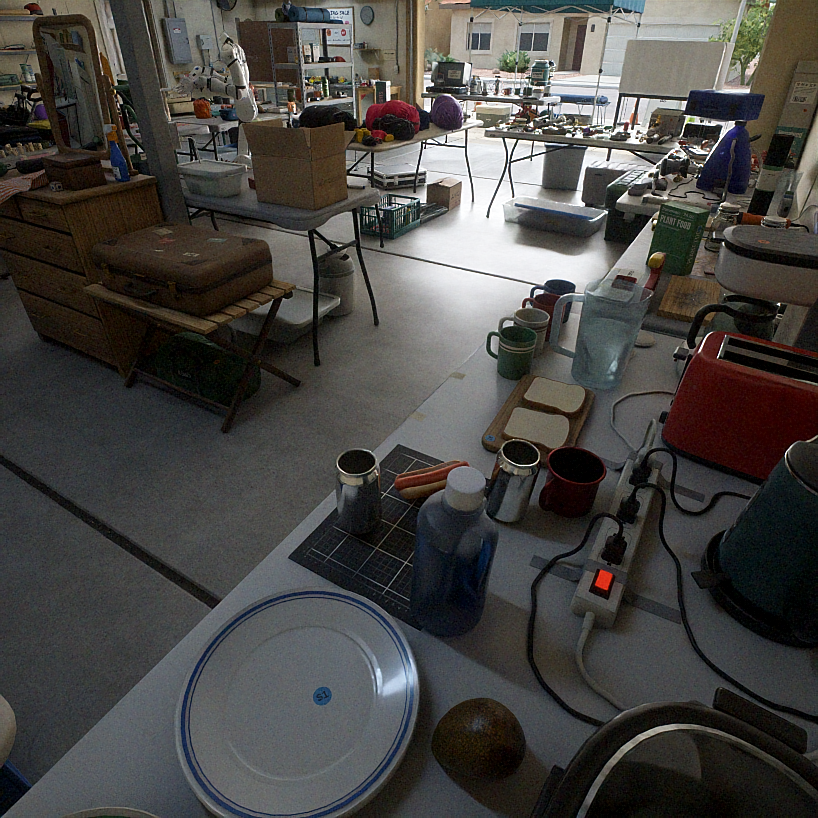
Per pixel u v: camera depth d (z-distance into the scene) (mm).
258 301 2068
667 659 631
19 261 2477
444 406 1066
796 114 3928
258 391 2439
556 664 626
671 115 4126
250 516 1804
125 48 2071
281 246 4127
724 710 422
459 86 7428
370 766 513
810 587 606
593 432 999
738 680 608
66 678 1333
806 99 3880
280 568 739
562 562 750
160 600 1529
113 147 2180
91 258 2207
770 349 886
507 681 609
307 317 2719
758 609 653
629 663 627
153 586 1568
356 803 482
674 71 6231
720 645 645
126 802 505
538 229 4539
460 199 5187
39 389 2442
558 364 1206
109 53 7475
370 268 3740
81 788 514
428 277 3606
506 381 1145
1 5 6245
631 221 4077
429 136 4148
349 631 640
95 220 2173
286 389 2454
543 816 365
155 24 7901
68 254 2202
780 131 3996
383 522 807
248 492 1899
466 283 3523
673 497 816
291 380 2418
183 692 565
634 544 734
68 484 1922
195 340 2377
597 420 1030
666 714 418
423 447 960
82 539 1711
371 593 704
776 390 798
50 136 3885
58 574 1597
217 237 2129
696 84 6177
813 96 3856
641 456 847
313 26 5214
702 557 746
